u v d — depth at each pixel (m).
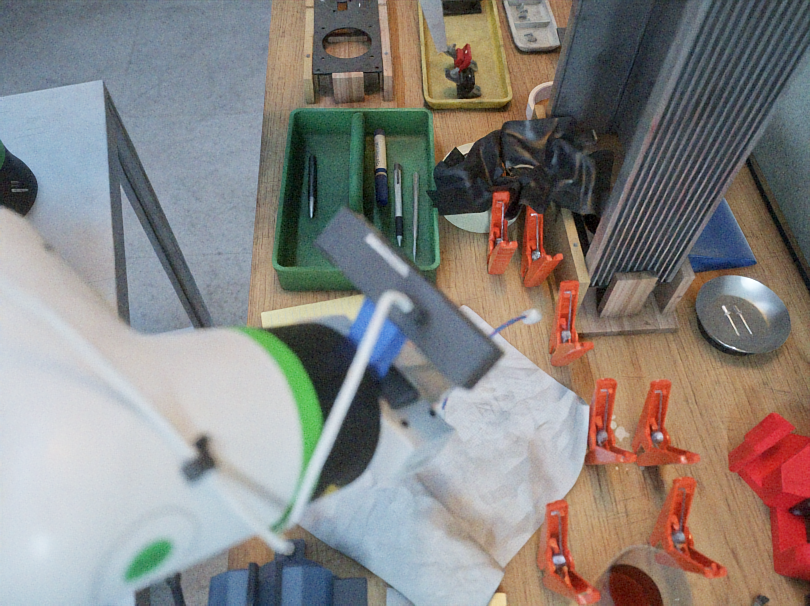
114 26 2.473
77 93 0.986
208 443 0.258
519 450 0.679
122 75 2.318
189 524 0.254
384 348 0.361
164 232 1.253
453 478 0.666
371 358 0.367
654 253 0.686
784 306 0.747
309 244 0.830
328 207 0.864
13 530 0.211
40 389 0.234
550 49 1.044
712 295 0.777
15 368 0.240
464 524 0.638
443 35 0.593
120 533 0.228
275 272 0.810
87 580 0.224
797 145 0.839
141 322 1.761
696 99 0.522
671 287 0.732
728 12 0.456
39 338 0.252
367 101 0.964
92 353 0.229
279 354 0.314
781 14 0.459
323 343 0.346
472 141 0.936
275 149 0.926
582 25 0.724
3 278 0.217
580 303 0.731
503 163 0.808
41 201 0.868
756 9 0.449
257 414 0.282
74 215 0.855
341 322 0.442
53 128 0.944
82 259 0.816
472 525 0.640
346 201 0.870
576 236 0.730
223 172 2.064
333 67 0.939
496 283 0.802
